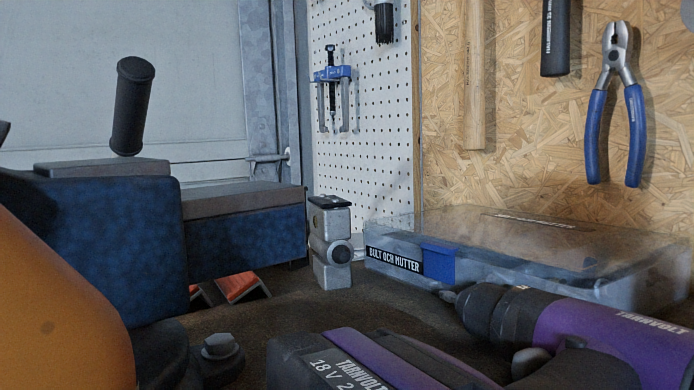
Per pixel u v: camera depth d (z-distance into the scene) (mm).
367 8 850
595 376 230
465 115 647
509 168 641
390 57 808
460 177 723
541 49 539
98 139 955
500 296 346
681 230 468
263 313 454
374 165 885
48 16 890
